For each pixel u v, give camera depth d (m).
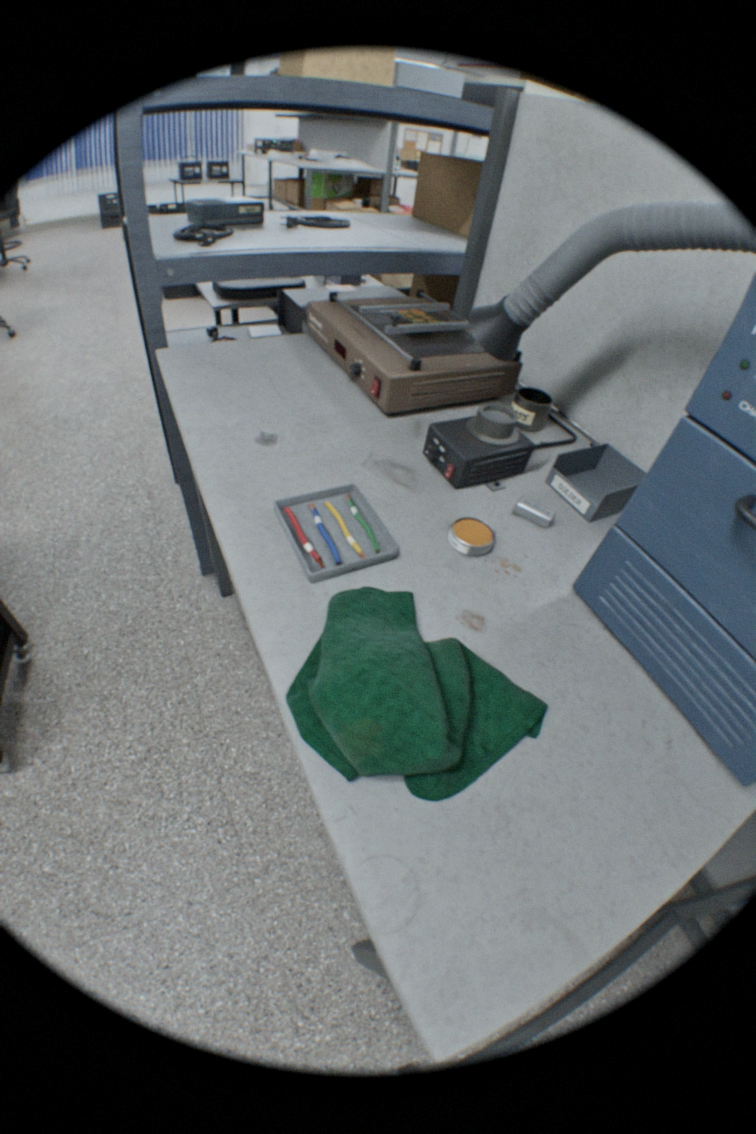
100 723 1.229
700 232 0.436
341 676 0.419
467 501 0.703
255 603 0.530
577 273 0.608
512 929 0.332
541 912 0.341
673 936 0.962
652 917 0.929
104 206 5.379
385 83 0.836
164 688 1.327
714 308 0.653
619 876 0.362
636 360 0.815
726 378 0.343
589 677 0.505
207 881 1.001
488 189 0.954
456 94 0.999
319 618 0.524
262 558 0.579
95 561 1.627
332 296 1.016
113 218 5.537
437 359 0.851
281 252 0.997
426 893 0.347
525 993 0.298
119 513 1.809
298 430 0.793
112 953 0.860
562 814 0.399
